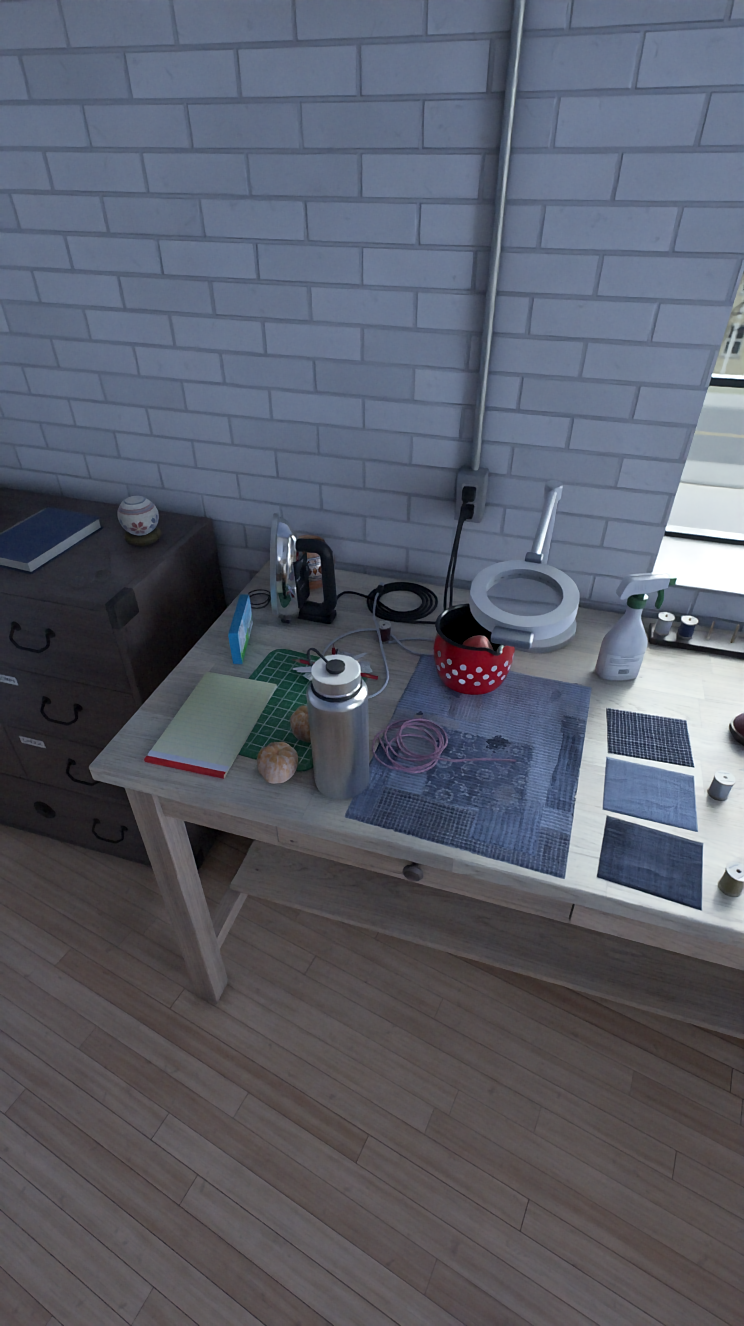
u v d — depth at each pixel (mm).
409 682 1302
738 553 1508
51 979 1718
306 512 1596
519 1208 1350
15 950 1780
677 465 1286
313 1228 1327
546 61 1007
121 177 1279
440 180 1131
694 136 1007
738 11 922
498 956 1551
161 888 1385
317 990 1691
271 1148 1430
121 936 1808
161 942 1794
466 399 1329
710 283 1105
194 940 1487
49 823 2007
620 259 1121
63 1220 1340
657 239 1091
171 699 1267
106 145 1254
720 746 1164
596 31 973
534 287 1182
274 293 1319
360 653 1378
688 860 980
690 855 986
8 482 1823
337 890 1688
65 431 1666
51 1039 1604
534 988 1693
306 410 1443
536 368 1258
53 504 1739
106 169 1278
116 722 1598
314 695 966
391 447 1435
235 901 1688
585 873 964
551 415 1300
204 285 1351
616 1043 1591
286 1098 1503
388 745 1158
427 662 1352
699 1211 1347
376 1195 1366
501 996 1677
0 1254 1302
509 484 1406
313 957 1758
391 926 1611
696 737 1181
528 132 1061
